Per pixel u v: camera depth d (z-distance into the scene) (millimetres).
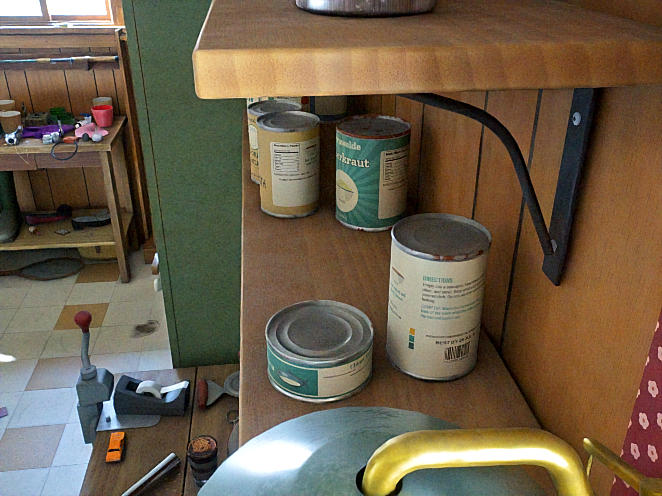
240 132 1288
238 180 1334
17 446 2480
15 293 3478
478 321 499
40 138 3237
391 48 261
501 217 534
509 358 534
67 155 3210
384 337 558
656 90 322
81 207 3856
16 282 3582
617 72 277
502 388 499
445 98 364
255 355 535
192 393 1426
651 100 326
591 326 397
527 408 478
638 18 334
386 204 734
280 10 359
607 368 381
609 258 372
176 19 1177
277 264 675
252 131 850
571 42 270
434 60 265
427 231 498
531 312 485
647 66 277
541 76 274
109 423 1337
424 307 476
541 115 450
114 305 3372
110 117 3420
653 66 278
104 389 1320
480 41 271
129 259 3825
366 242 722
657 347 332
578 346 415
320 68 260
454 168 655
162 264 1401
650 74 279
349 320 517
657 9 318
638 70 278
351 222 750
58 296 3451
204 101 1251
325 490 217
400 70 265
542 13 349
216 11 353
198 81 257
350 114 1193
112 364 2929
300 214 780
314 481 222
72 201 3832
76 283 3573
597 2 372
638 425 353
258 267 669
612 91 361
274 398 487
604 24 312
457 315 478
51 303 3389
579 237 406
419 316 481
